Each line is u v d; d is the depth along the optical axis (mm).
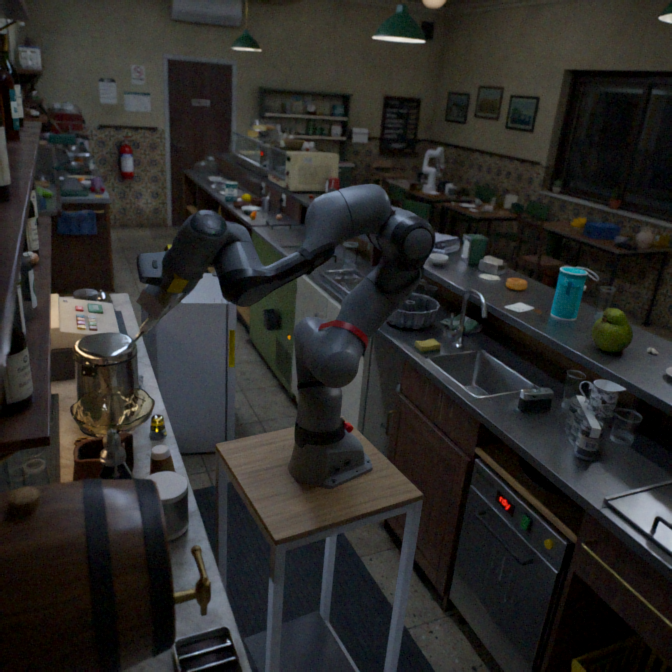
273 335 4082
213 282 3211
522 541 1883
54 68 6780
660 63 5472
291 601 2364
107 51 6922
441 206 8256
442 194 7315
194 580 1256
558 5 6505
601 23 6019
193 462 3164
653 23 5502
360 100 8324
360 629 2264
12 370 1089
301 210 4464
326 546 2002
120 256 6509
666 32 5393
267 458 1606
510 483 1934
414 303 2695
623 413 2087
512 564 1938
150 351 2959
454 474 2190
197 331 2963
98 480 884
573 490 1657
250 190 5577
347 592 2424
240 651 1109
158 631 805
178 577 1261
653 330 5600
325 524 1382
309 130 8072
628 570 1527
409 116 8674
